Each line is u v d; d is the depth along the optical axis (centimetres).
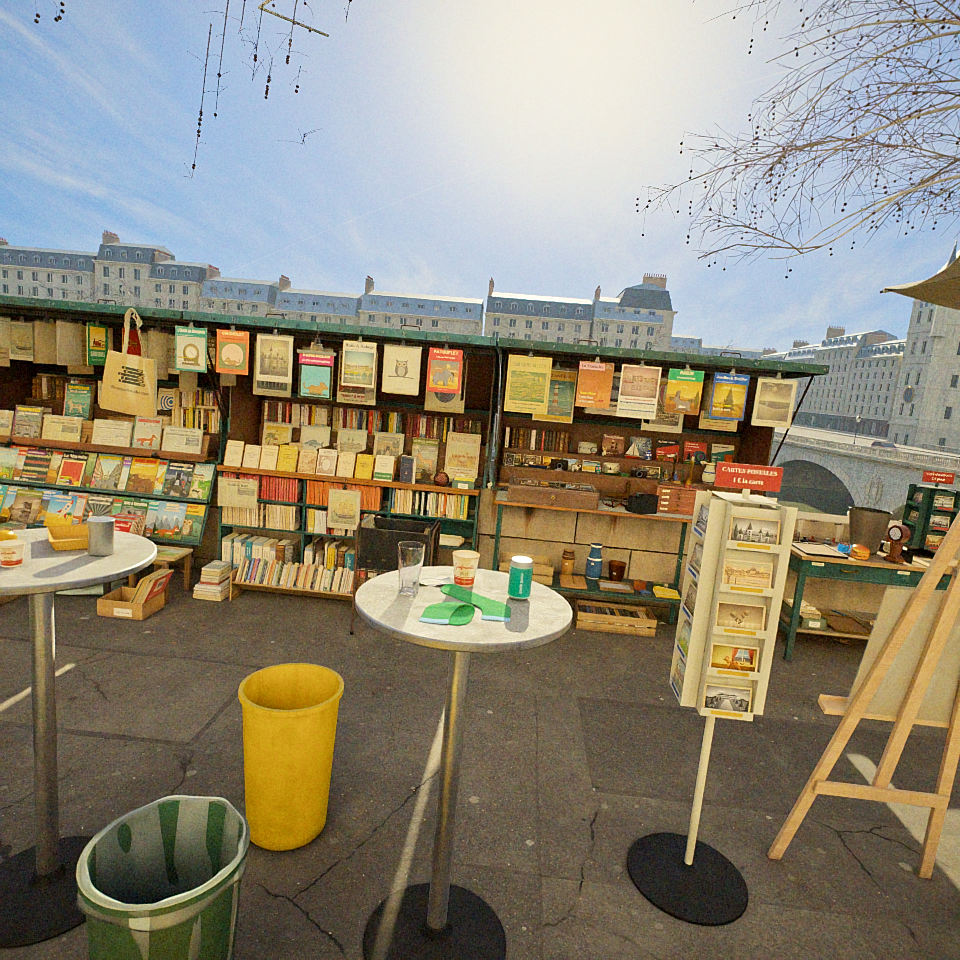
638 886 220.0
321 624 421.6
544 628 159.3
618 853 236.4
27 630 375.2
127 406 413.6
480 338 396.4
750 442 495.6
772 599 196.7
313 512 468.8
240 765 268.1
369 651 387.5
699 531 206.9
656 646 434.4
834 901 222.5
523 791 267.5
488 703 337.8
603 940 198.5
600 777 281.9
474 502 478.0
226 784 255.4
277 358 404.4
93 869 146.6
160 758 268.1
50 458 488.6
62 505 479.9
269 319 403.7
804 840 252.6
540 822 249.5
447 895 189.0
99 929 134.6
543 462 516.3
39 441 477.1
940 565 192.8
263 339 403.2
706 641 204.8
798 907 218.4
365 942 189.1
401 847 229.9
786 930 208.4
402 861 223.3
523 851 233.2
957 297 251.9
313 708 213.3
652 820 256.4
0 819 226.3
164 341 436.7
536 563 491.9
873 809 276.3
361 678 352.8
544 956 191.1
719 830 254.0
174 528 472.5
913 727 352.6
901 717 213.7
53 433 479.1
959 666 207.3
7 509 480.9
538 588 190.1
